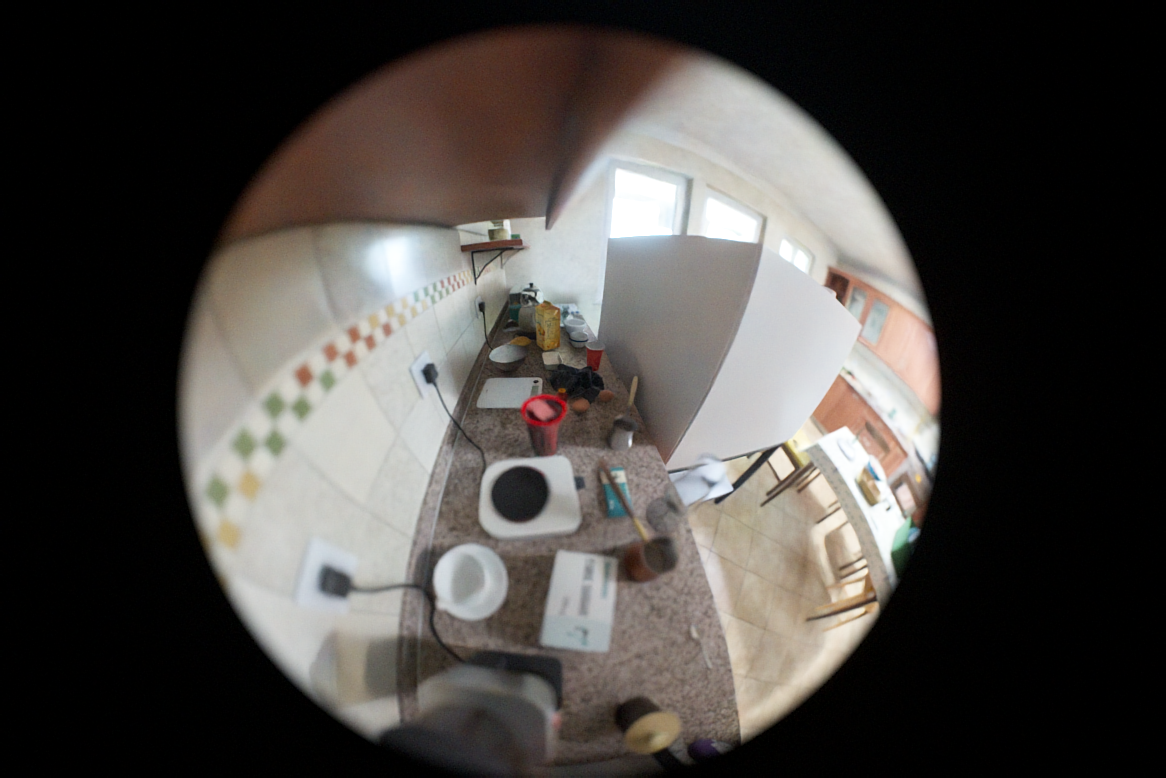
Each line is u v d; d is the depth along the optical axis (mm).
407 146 60
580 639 206
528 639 231
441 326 508
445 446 496
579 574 289
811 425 1790
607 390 692
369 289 229
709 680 122
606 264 998
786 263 213
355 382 223
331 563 120
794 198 667
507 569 329
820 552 672
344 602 110
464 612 247
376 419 268
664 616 249
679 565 321
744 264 253
